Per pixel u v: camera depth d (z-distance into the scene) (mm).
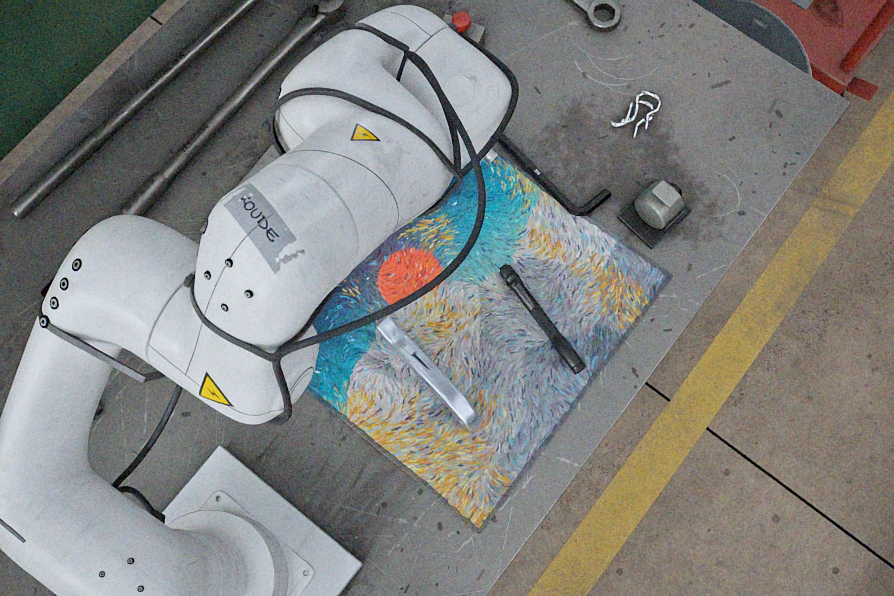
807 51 1818
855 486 1766
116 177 997
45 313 554
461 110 618
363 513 884
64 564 591
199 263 488
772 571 1719
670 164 996
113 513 611
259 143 1008
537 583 1716
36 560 597
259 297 472
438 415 912
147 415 915
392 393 919
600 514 1755
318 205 484
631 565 1725
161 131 1014
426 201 572
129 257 537
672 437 1799
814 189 1963
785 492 1764
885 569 1717
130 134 1014
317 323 942
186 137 1012
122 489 689
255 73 1013
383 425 909
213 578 662
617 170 994
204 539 698
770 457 1786
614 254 963
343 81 552
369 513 884
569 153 1001
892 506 1754
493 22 1054
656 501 1762
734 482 1771
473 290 952
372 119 545
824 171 1976
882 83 2043
